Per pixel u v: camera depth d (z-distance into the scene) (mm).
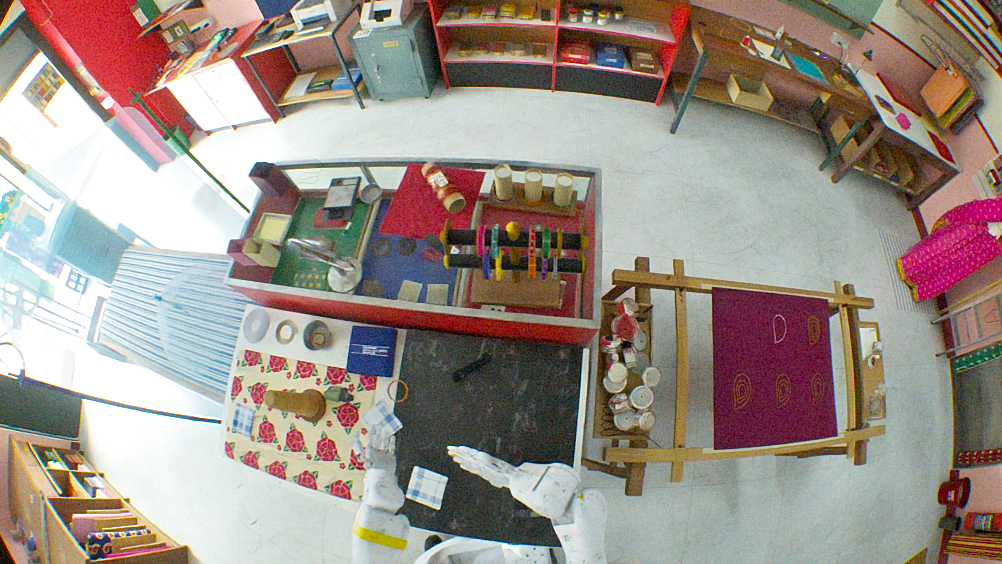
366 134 2368
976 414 1243
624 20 1960
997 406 1183
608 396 1138
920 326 1651
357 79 2346
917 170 1848
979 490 750
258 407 963
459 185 1058
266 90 2217
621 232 2001
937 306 1691
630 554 1366
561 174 933
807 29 1593
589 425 1626
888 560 1024
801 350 1122
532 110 2383
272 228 1032
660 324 1796
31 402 971
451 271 1231
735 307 1196
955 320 1384
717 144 2258
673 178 2140
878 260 1881
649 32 1904
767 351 1132
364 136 2362
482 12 1930
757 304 1195
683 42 2081
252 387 987
